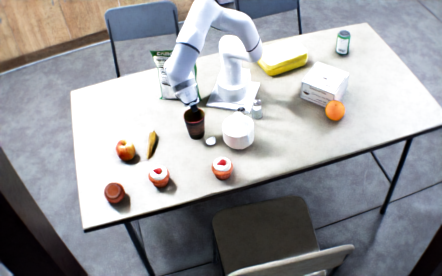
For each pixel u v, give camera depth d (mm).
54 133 2827
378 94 1809
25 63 3365
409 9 3599
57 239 806
